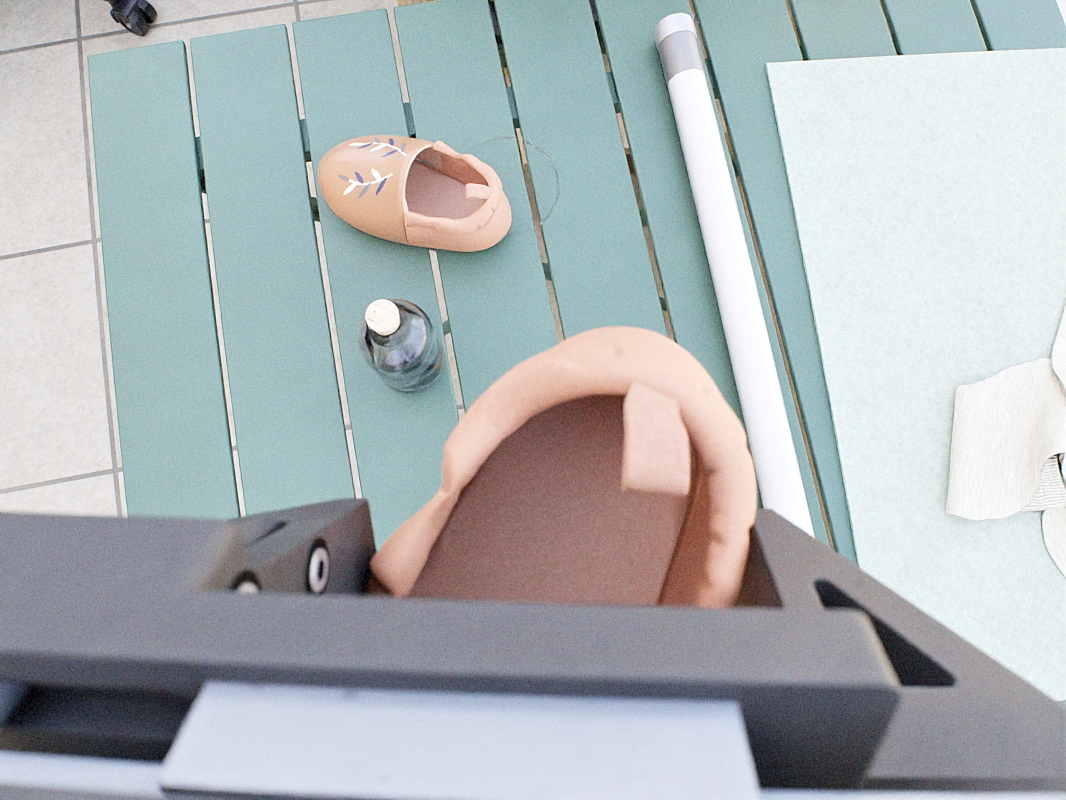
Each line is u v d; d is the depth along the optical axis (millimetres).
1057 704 75
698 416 93
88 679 52
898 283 434
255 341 414
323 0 1252
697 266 433
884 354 426
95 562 59
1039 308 436
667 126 448
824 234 438
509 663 50
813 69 457
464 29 454
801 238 436
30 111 1193
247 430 405
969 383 426
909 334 429
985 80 462
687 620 54
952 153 451
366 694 51
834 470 416
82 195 1172
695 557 125
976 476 404
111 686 52
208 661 50
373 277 423
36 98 1198
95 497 1091
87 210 1168
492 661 50
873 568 404
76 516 64
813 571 94
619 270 431
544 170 439
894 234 440
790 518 386
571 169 440
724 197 415
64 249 1155
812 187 443
